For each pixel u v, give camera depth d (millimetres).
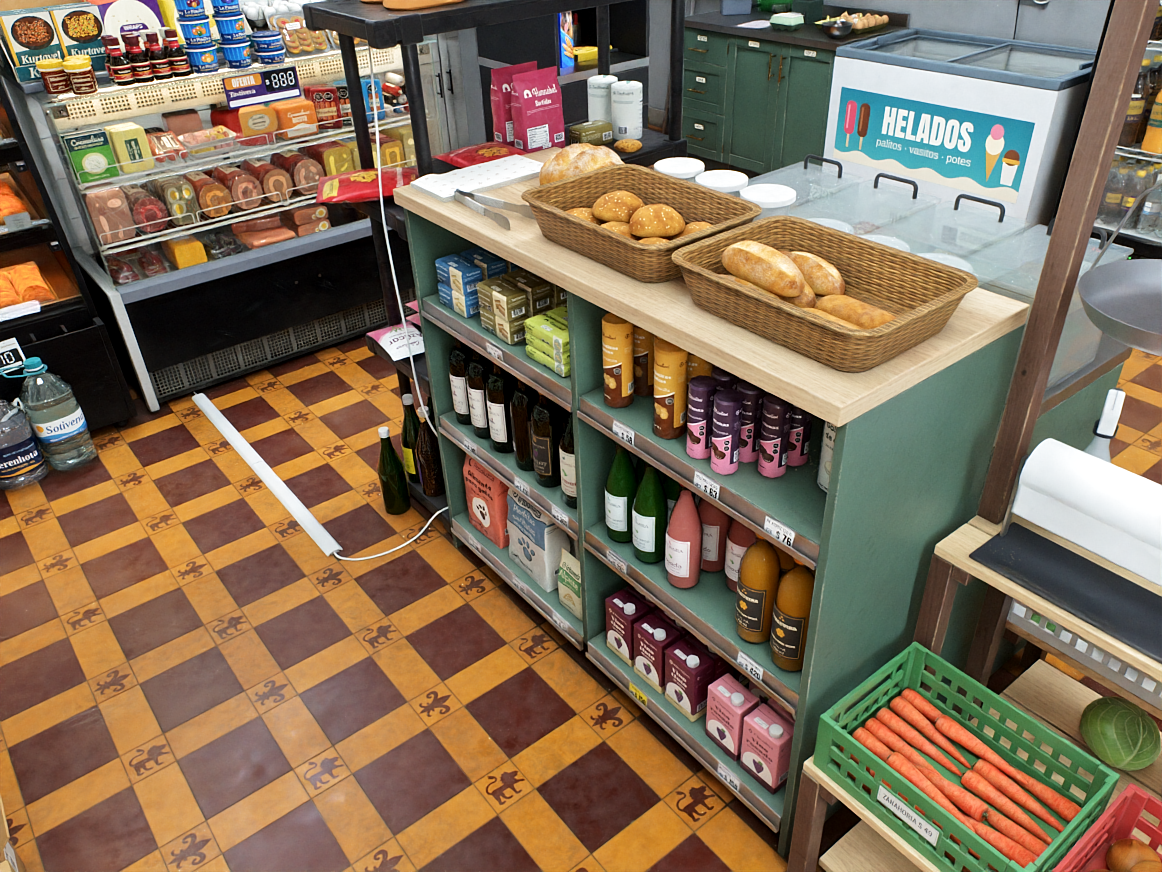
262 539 2802
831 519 1386
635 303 1559
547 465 2138
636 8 4024
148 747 2172
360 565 2683
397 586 2601
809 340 1344
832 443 1495
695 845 1906
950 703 1699
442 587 2591
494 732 2164
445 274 2172
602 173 1905
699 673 1945
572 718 2189
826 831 1920
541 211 1765
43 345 3077
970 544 1609
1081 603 1470
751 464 1631
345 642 2427
